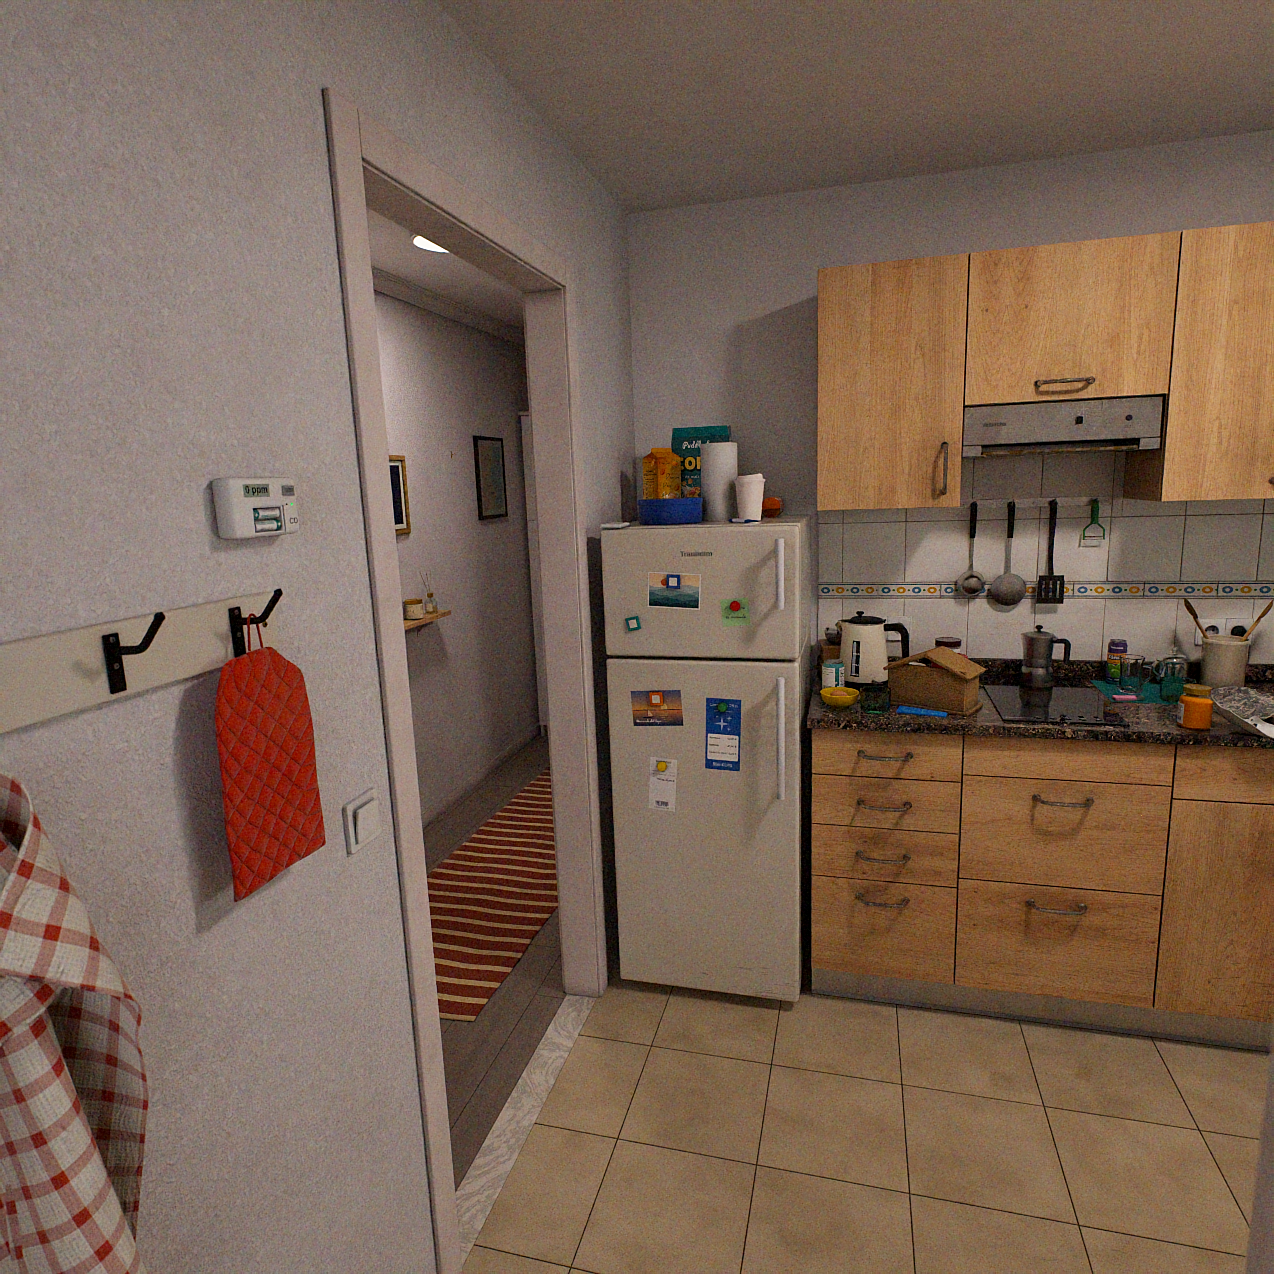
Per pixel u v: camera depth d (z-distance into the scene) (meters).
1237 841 2.038
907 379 2.271
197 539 0.965
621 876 2.450
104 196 0.841
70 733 0.812
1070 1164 1.839
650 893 2.434
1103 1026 2.269
